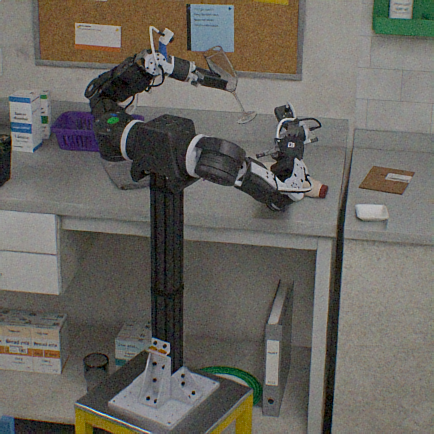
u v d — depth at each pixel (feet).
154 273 8.756
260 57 10.667
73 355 11.433
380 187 9.803
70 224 9.626
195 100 10.979
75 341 11.706
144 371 9.160
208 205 9.405
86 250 10.605
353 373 9.546
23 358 11.062
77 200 9.472
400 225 9.053
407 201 9.544
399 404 9.582
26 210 9.507
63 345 11.119
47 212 9.479
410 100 10.582
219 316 11.827
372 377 9.529
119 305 11.988
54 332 10.901
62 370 11.131
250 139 10.961
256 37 10.601
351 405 9.667
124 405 8.974
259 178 8.273
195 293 11.774
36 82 11.199
